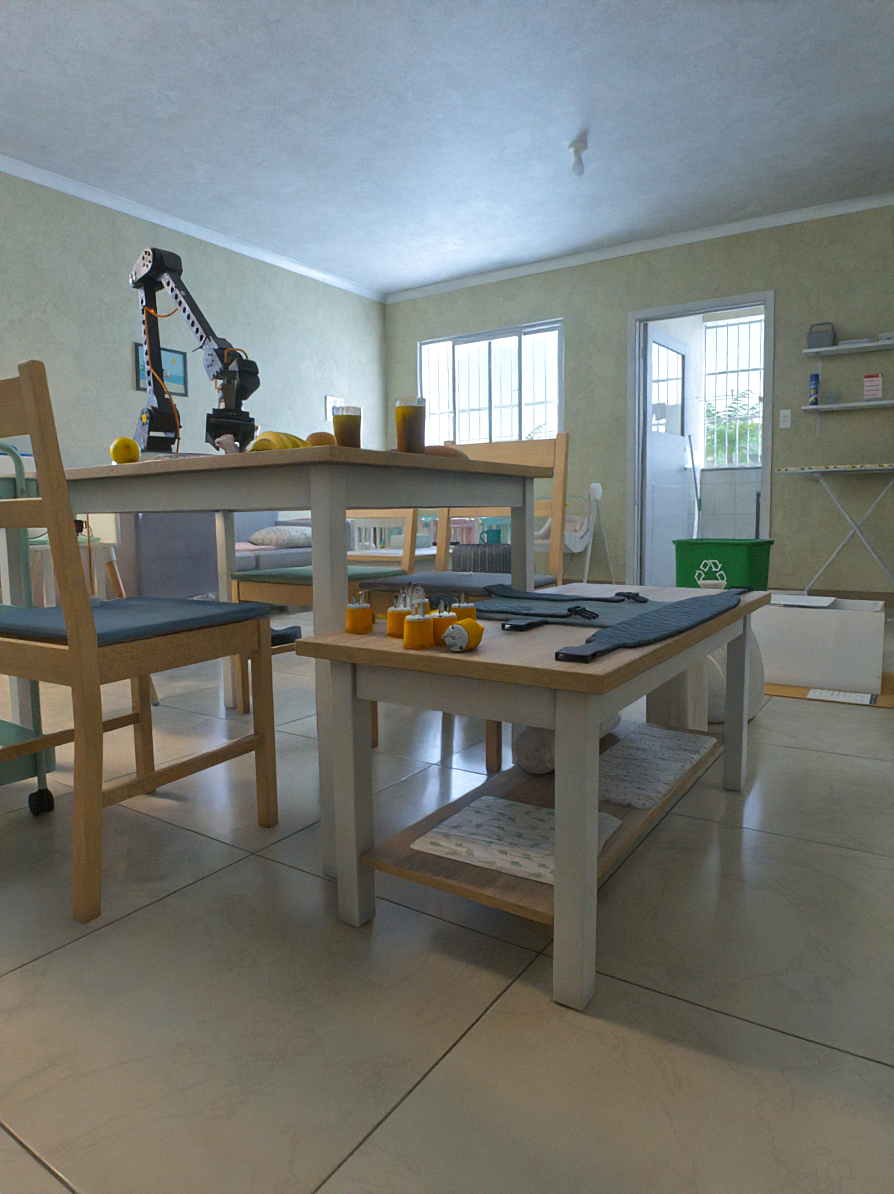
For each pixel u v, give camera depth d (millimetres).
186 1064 845
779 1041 868
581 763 898
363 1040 887
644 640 1009
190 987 990
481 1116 768
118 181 4250
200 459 1330
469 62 3175
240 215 4806
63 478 1090
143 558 2769
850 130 3737
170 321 4879
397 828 1505
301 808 1613
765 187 4443
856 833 1436
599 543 5821
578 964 925
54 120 3549
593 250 5558
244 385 1650
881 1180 671
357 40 3007
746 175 4283
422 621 999
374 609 1978
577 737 898
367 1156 718
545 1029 902
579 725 895
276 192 4470
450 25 2919
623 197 4605
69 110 3465
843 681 2559
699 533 6612
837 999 941
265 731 1488
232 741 2101
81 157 3940
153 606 1448
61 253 4239
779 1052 850
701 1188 673
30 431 1068
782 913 1154
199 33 2929
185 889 1259
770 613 2673
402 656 990
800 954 1043
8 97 3325
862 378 4716
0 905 1200
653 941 1088
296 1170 701
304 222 4951
